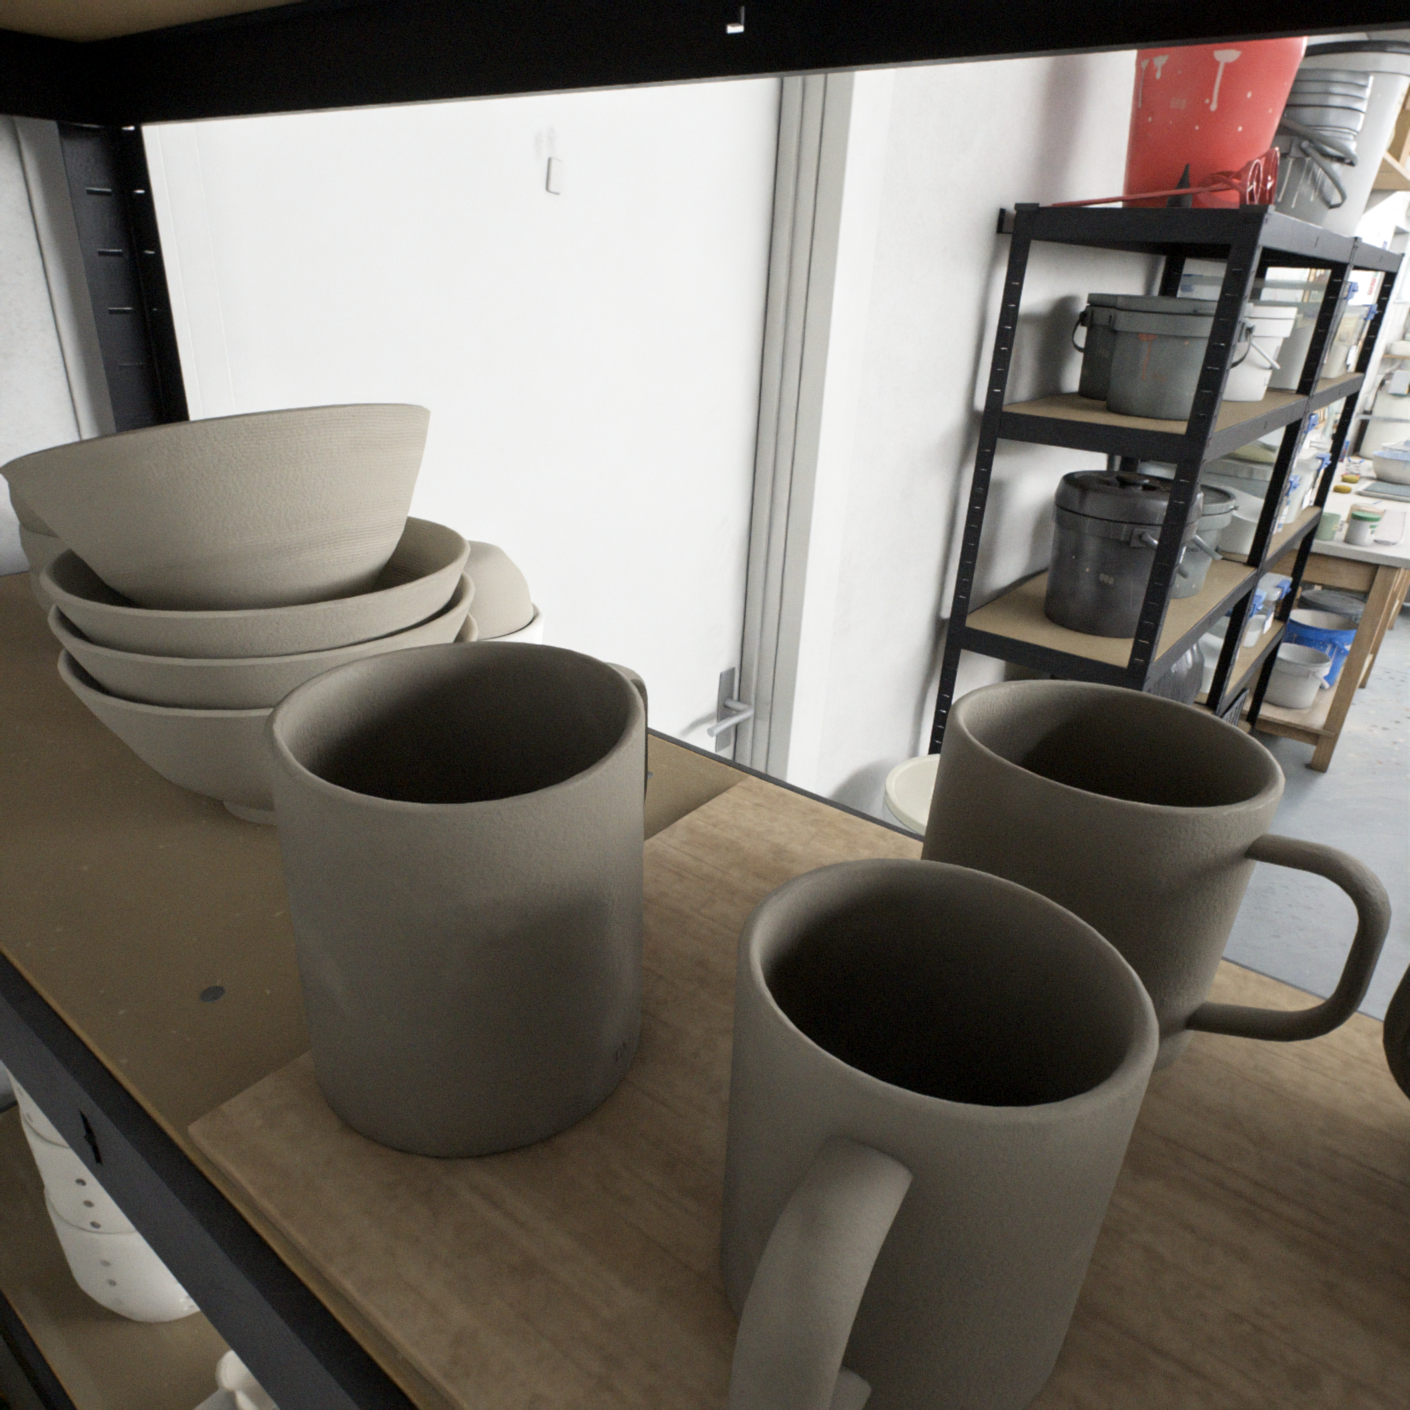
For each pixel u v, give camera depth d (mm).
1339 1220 255
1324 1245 248
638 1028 296
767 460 1527
